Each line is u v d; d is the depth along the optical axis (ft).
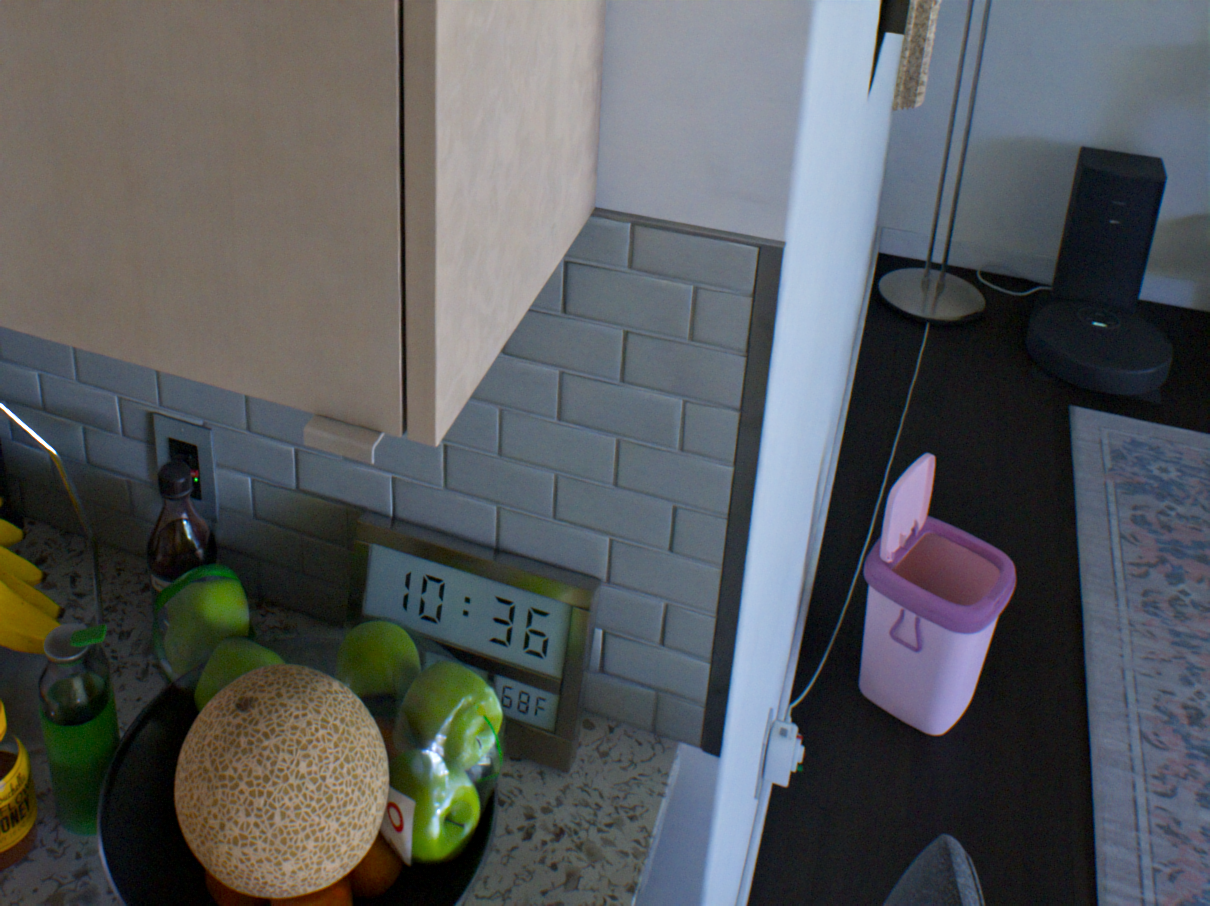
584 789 3.586
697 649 3.572
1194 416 9.974
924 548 7.583
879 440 9.794
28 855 3.408
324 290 2.332
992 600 6.874
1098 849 6.492
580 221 3.123
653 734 3.759
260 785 2.874
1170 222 11.343
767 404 3.247
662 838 3.925
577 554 3.638
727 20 2.944
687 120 3.071
